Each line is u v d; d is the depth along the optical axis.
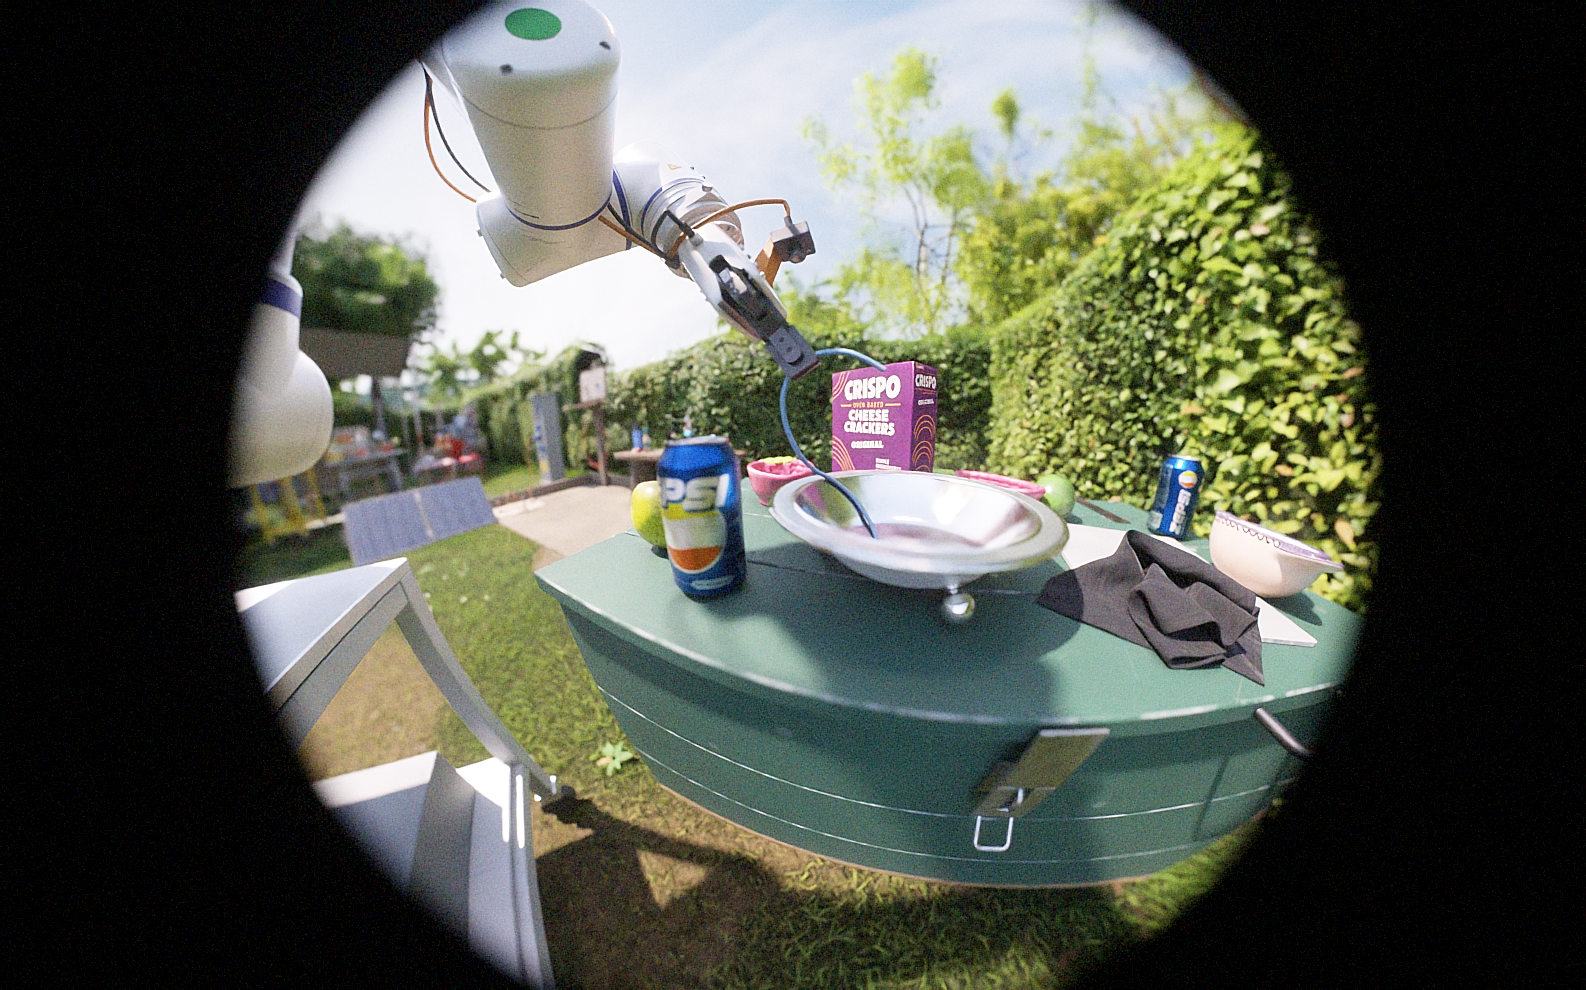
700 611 0.189
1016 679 0.117
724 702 0.169
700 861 0.253
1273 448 0.213
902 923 0.163
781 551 0.288
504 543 1.322
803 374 0.246
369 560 0.760
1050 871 0.128
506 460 4.577
